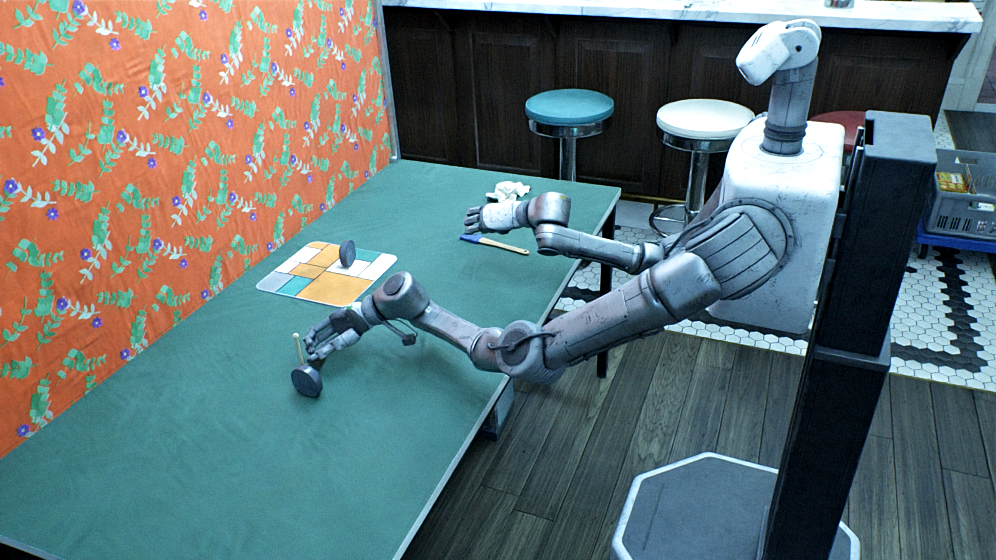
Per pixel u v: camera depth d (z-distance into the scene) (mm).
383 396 1449
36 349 1371
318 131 2063
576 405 2473
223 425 1397
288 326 1668
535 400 2502
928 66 2721
